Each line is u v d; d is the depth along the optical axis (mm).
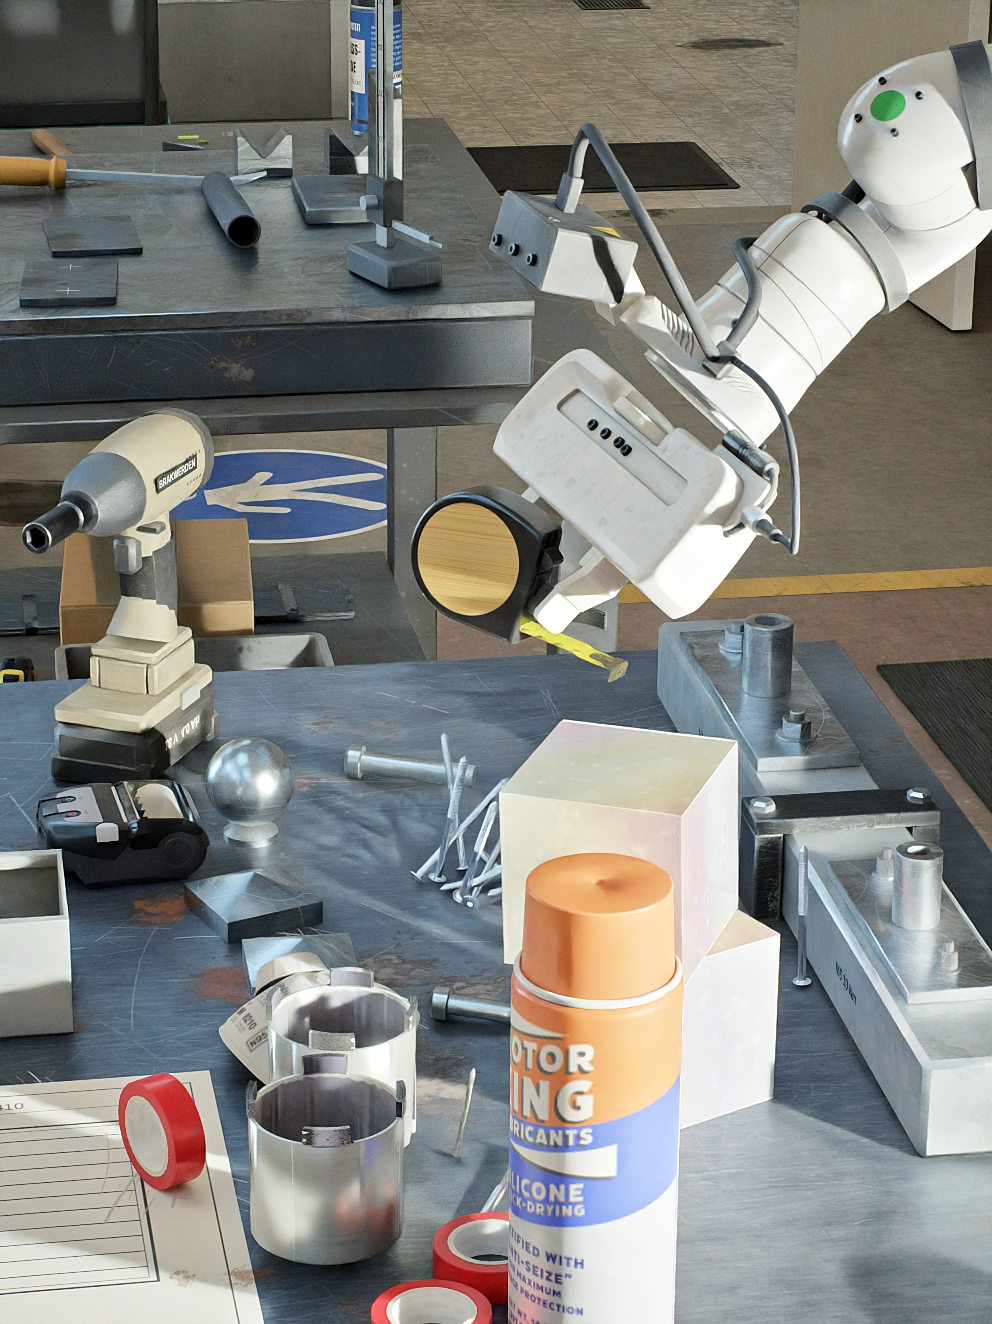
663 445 1665
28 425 3037
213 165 3658
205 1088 1892
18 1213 1760
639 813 1755
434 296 3136
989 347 6281
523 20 9509
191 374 3097
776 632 2257
